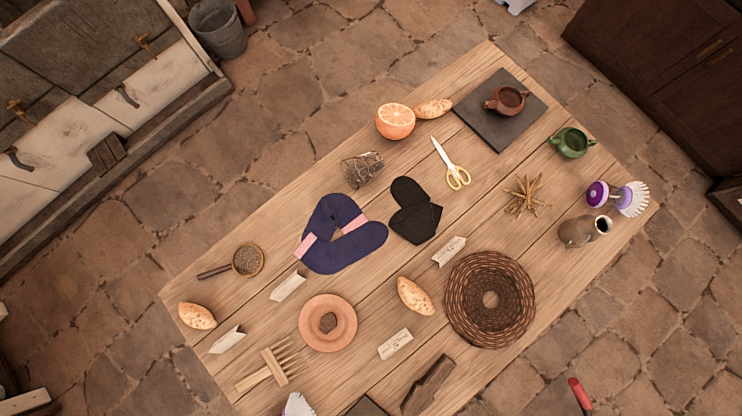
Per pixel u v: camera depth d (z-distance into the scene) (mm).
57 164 1395
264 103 1632
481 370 645
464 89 776
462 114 749
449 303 663
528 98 754
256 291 690
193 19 1496
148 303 1439
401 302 679
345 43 1694
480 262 677
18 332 1422
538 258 688
